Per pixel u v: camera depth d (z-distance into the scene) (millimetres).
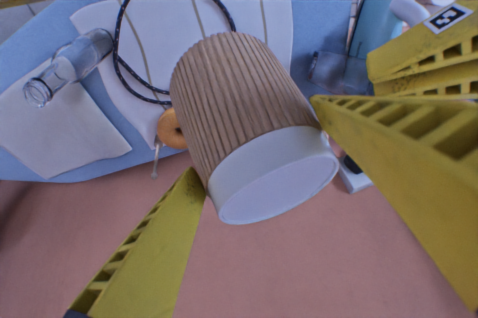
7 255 419
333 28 263
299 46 286
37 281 346
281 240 338
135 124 350
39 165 361
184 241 73
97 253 388
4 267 386
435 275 203
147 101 310
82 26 196
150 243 58
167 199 77
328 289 257
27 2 243
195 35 250
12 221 531
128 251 55
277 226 358
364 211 327
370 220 311
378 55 57
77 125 300
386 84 60
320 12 241
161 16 219
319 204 365
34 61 205
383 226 295
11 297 314
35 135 299
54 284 338
